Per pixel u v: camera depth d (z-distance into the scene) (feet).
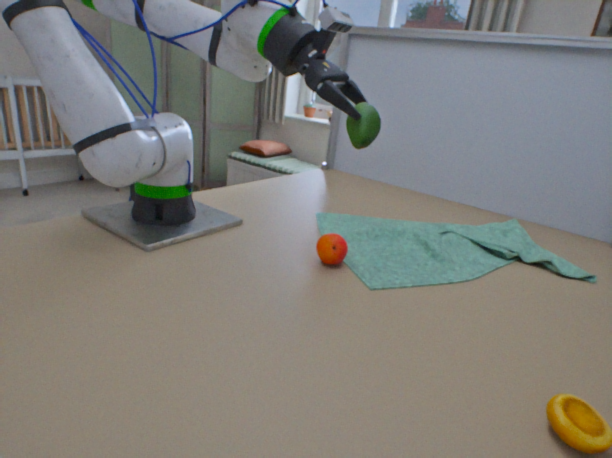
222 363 1.837
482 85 4.676
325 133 10.166
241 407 1.613
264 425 1.545
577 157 4.306
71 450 1.353
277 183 4.933
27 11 2.198
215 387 1.696
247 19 2.289
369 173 5.797
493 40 4.419
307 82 2.222
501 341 2.289
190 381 1.710
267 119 10.770
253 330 2.098
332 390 1.764
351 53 5.525
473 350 2.174
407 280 2.841
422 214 4.459
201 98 10.191
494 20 7.317
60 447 1.358
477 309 2.603
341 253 2.841
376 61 5.346
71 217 3.180
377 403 1.725
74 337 1.878
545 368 2.104
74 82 2.292
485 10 7.306
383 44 5.238
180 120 3.100
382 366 1.957
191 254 2.833
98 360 1.758
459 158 5.019
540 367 2.106
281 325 2.171
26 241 2.709
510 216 4.834
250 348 1.960
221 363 1.837
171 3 2.668
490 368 2.046
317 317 2.286
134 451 1.377
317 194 4.692
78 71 2.305
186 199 3.227
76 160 11.427
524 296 2.864
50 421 1.446
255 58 2.641
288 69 2.400
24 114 9.778
